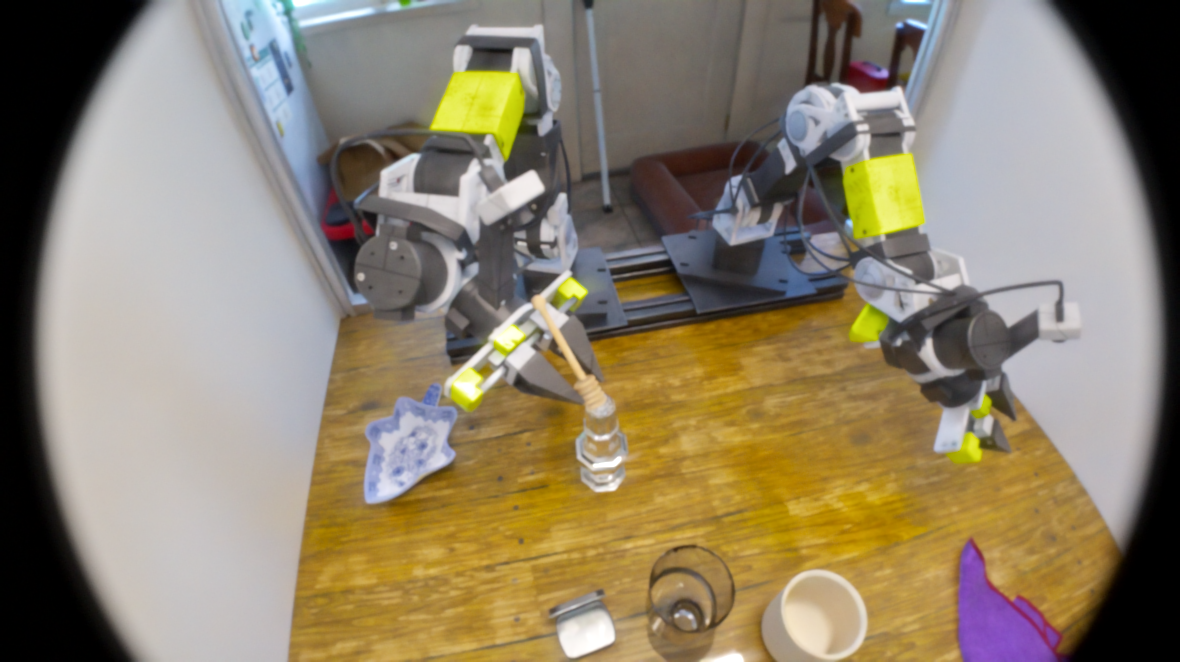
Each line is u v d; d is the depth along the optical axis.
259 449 0.528
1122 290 0.501
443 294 0.401
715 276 0.810
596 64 2.253
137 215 0.379
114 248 0.348
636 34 2.320
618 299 0.791
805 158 0.541
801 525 0.581
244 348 0.532
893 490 0.606
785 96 2.720
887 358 0.515
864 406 0.694
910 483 0.611
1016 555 0.535
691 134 2.774
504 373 0.430
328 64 2.069
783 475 0.627
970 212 0.726
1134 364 0.495
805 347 0.773
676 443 0.663
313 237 0.719
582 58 2.337
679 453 0.653
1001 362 0.420
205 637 0.370
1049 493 0.585
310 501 0.614
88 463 0.289
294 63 1.917
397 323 0.832
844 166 0.506
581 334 0.436
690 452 0.653
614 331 0.785
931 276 0.490
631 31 2.305
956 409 0.503
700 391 0.721
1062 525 0.553
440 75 2.236
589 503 0.609
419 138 2.206
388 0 1.971
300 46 1.982
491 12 2.092
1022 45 0.563
